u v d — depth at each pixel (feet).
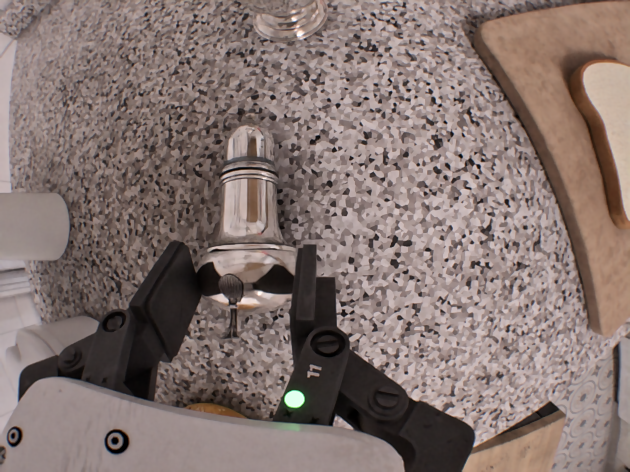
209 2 0.538
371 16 0.500
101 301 0.570
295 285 0.308
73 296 0.583
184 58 0.543
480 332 0.485
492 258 0.482
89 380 0.195
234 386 0.536
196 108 0.539
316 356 0.237
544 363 0.466
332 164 0.512
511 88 0.438
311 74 0.514
